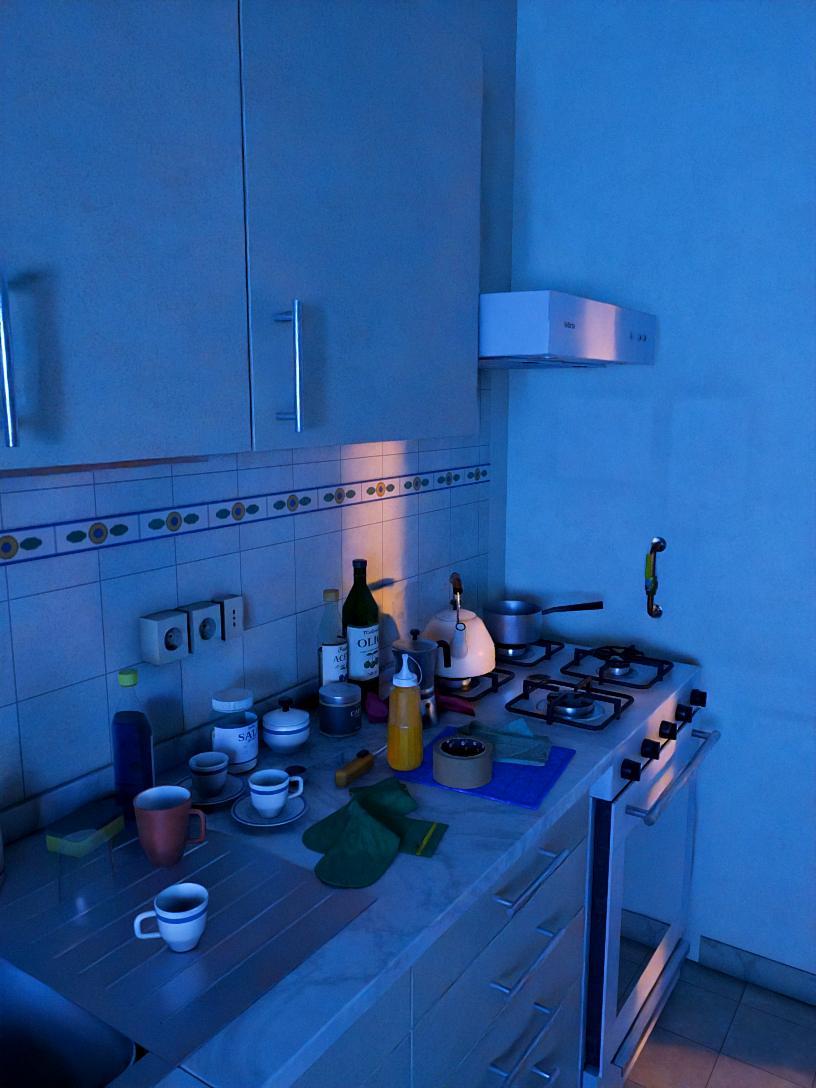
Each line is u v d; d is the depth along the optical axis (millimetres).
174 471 1406
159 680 1423
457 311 1489
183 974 935
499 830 1250
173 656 1386
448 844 1210
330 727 1584
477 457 2260
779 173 1936
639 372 2179
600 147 2152
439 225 1415
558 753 1509
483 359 1631
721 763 2207
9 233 802
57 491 1230
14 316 814
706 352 2081
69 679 1277
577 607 2113
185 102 957
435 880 1121
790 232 1941
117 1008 883
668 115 2051
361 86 1212
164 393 973
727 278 2030
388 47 1255
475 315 1543
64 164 842
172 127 946
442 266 1435
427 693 1627
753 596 2102
